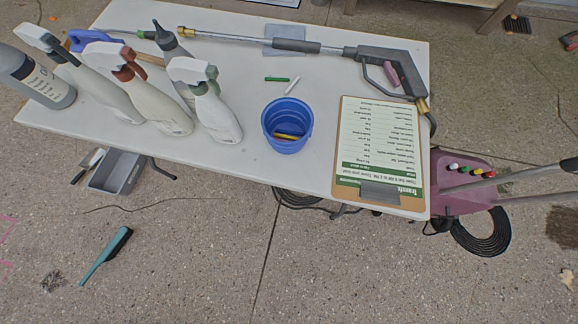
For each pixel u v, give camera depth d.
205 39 0.721
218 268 1.121
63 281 1.112
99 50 0.339
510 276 1.082
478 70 1.581
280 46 0.668
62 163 1.364
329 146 0.563
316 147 0.563
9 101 1.556
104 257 1.086
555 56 1.618
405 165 0.534
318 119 0.595
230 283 1.094
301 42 0.655
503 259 1.112
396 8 1.854
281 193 1.254
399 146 0.554
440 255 1.124
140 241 1.179
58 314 1.058
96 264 1.073
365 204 0.507
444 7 1.847
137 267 1.130
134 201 1.263
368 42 0.701
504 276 1.083
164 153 0.565
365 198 0.488
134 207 1.250
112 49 0.341
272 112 0.523
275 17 1.840
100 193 1.285
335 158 0.546
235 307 1.055
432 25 1.767
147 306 1.064
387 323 1.019
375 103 0.605
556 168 0.436
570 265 1.096
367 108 0.600
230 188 1.281
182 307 1.059
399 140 0.561
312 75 0.654
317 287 1.080
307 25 0.737
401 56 0.630
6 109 1.530
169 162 1.352
